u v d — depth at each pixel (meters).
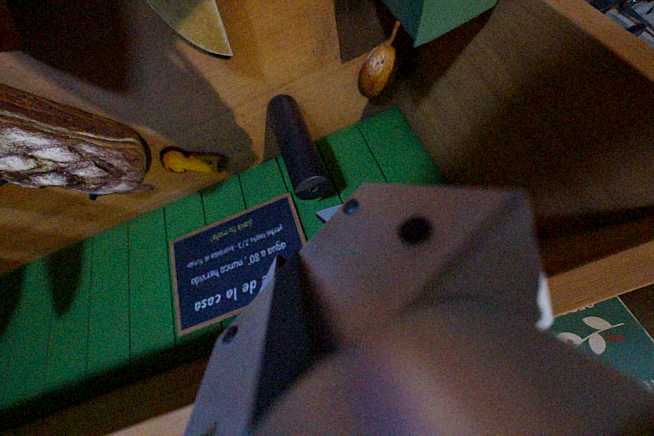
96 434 0.126
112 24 0.189
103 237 0.452
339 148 0.412
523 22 0.171
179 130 0.305
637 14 0.306
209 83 0.261
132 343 0.368
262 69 0.268
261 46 0.244
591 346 0.147
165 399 0.148
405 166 0.375
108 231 0.454
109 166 0.239
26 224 0.366
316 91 0.325
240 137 0.355
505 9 0.179
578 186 0.177
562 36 0.152
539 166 0.201
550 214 0.209
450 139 0.307
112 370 0.360
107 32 0.192
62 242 0.446
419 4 0.162
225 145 0.360
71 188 0.243
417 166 0.371
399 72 0.346
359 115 0.407
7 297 0.450
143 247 0.425
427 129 0.351
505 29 0.185
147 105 0.260
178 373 0.254
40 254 0.457
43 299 0.431
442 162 0.346
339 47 0.276
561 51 0.155
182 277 0.380
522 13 0.169
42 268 0.457
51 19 0.174
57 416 0.283
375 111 0.412
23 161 0.192
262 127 0.352
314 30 0.248
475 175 0.286
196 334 0.353
